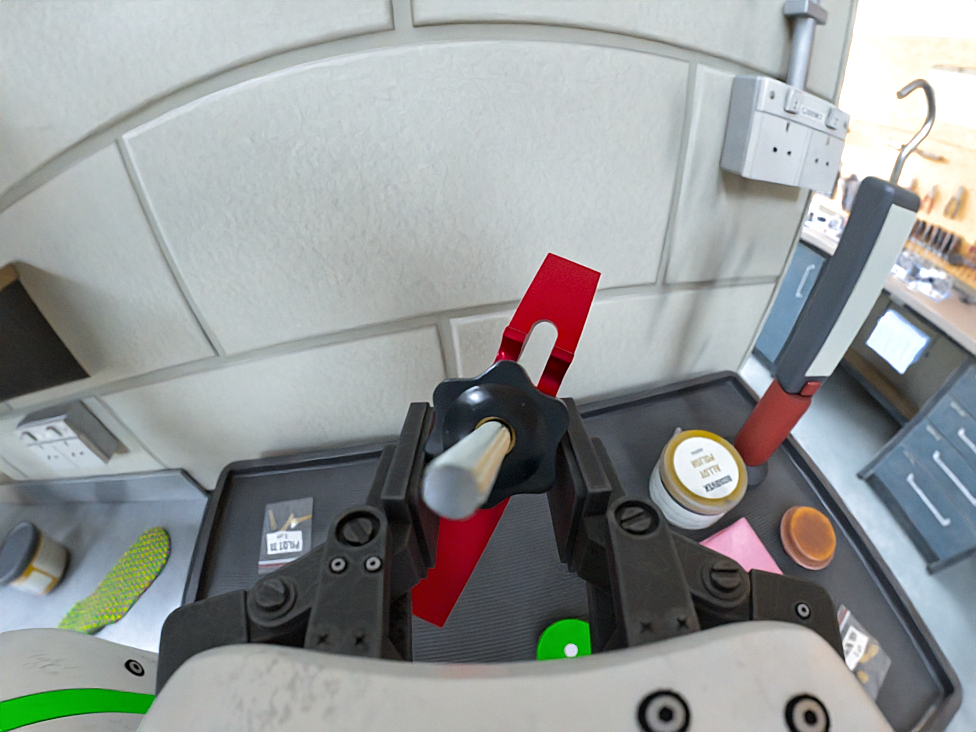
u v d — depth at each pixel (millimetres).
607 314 337
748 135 200
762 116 181
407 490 66
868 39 841
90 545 298
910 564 748
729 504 231
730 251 311
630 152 232
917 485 799
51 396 231
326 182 206
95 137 126
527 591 242
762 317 393
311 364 303
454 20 153
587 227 271
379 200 224
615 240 283
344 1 131
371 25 145
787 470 292
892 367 1346
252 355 284
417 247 254
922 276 951
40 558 219
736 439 287
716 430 347
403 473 70
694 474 258
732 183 258
